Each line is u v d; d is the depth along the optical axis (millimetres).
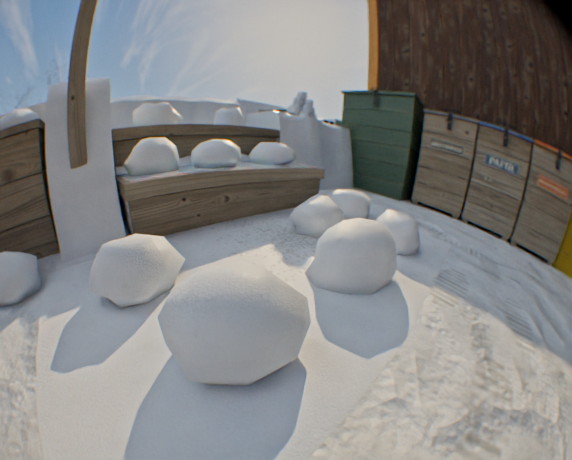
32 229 410
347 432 184
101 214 507
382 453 156
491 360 233
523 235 767
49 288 349
